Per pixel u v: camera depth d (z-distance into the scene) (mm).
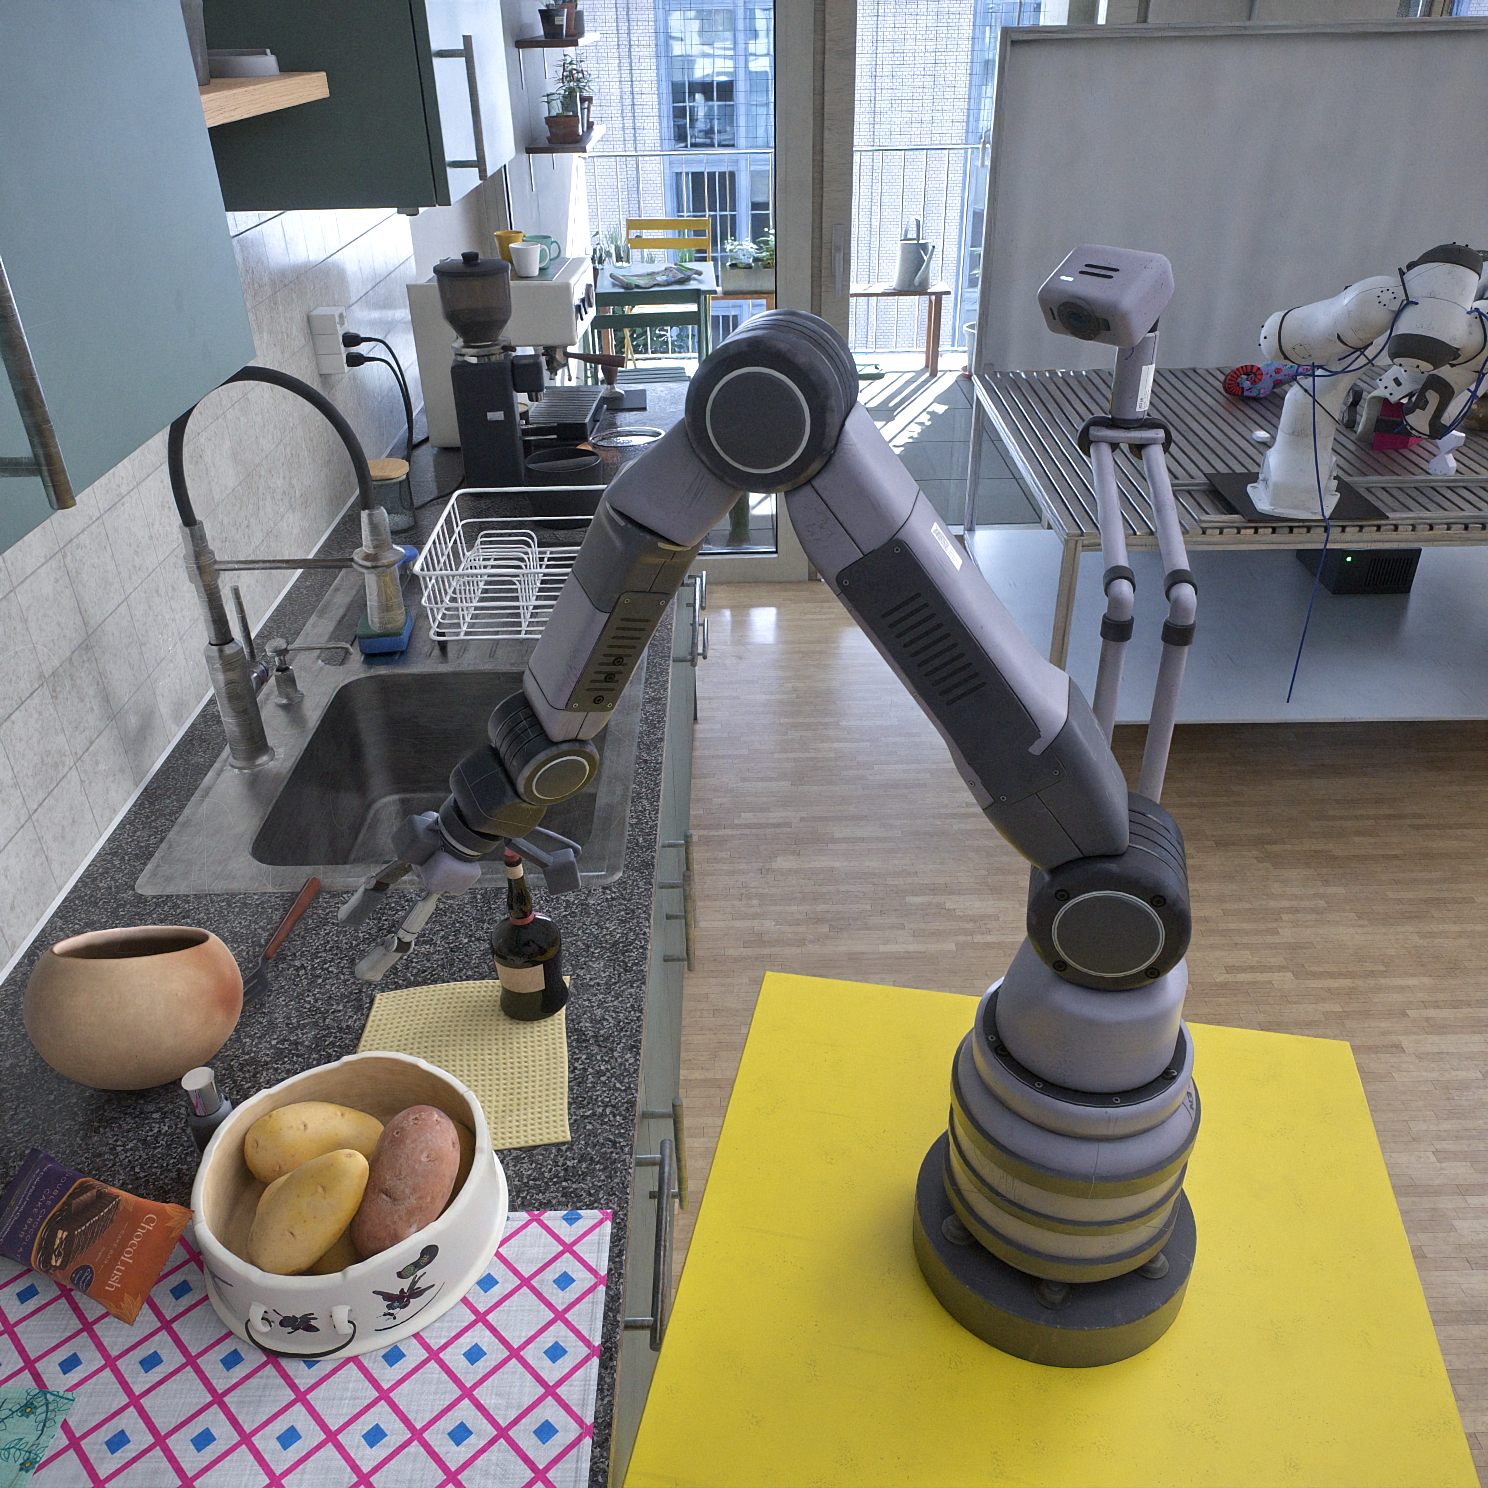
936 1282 905
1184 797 3038
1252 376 3405
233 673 1429
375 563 1350
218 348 879
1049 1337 850
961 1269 882
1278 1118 1052
